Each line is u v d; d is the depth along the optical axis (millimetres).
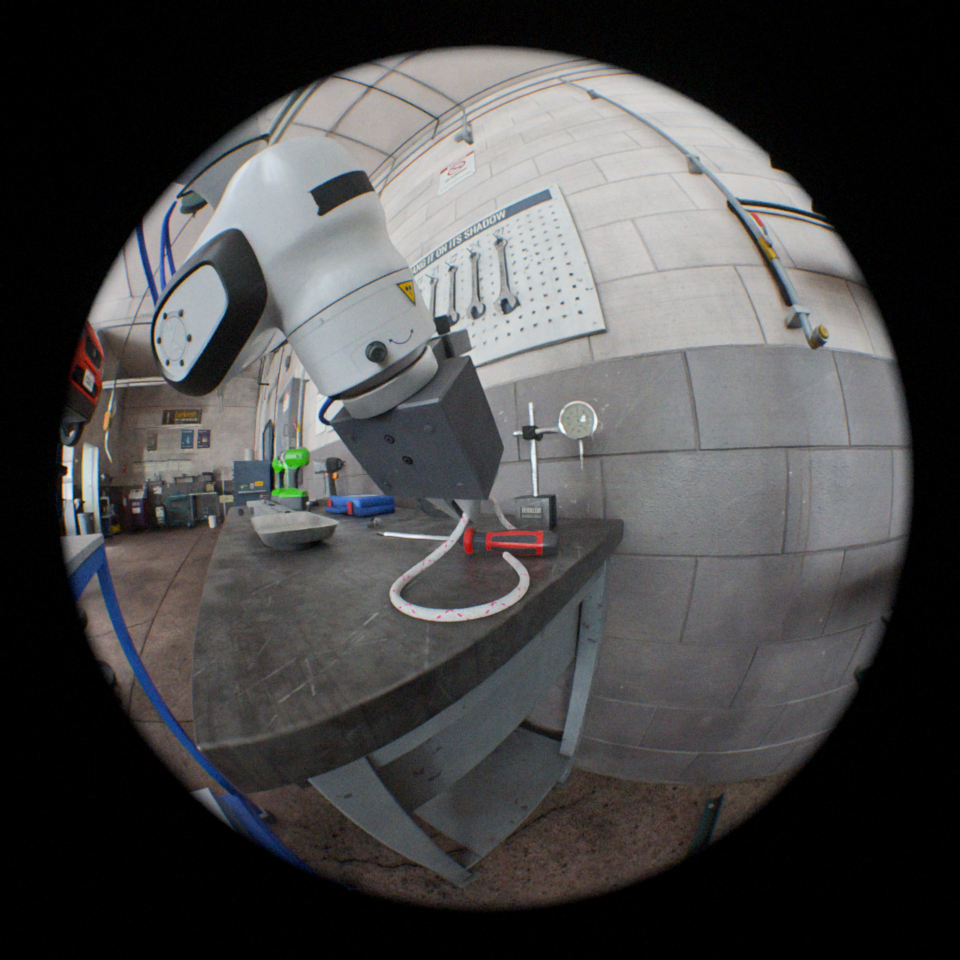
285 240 67
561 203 478
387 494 242
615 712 475
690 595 406
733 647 320
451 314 717
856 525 132
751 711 231
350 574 249
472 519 278
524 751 506
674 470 434
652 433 457
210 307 63
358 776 79
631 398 478
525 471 641
